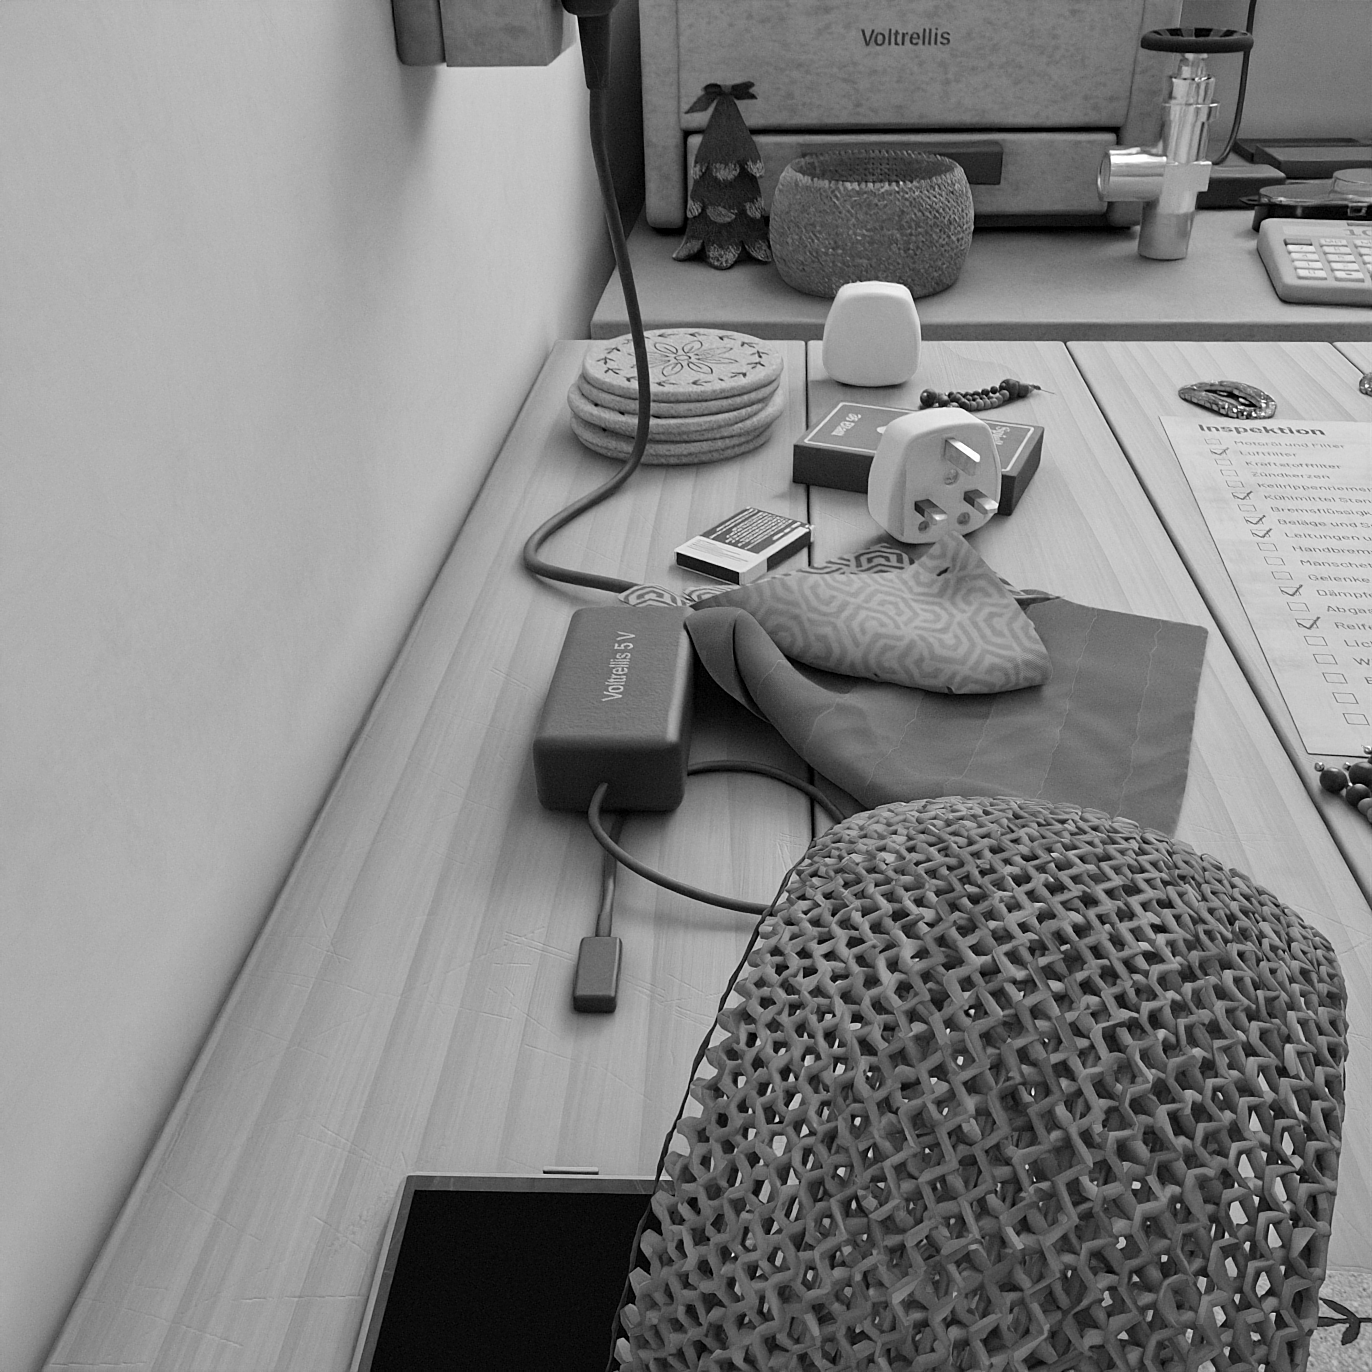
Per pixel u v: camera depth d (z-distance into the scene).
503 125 0.661
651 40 0.928
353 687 0.448
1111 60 0.914
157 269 0.303
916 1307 0.139
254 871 0.366
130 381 0.291
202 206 0.325
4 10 0.242
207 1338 0.258
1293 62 1.258
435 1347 0.246
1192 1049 0.149
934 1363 0.136
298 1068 0.316
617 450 0.624
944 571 0.468
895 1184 0.143
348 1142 0.297
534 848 0.385
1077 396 0.694
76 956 0.274
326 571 0.419
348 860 0.382
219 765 0.342
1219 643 0.476
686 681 0.410
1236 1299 0.253
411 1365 0.243
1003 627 0.448
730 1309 0.147
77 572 0.271
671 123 0.956
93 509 0.277
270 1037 0.324
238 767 0.354
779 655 0.423
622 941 0.351
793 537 0.541
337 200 0.422
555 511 0.584
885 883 0.174
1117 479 0.601
